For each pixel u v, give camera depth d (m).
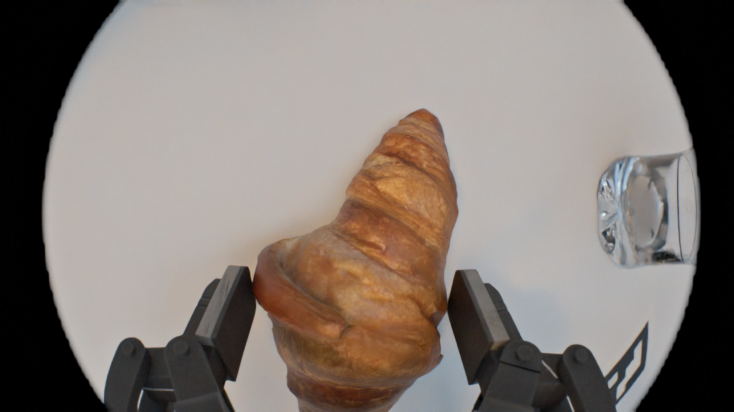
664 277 0.154
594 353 0.148
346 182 0.143
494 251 0.146
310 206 0.142
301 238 0.119
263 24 0.144
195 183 0.140
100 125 0.136
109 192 0.136
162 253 0.138
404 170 0.109
